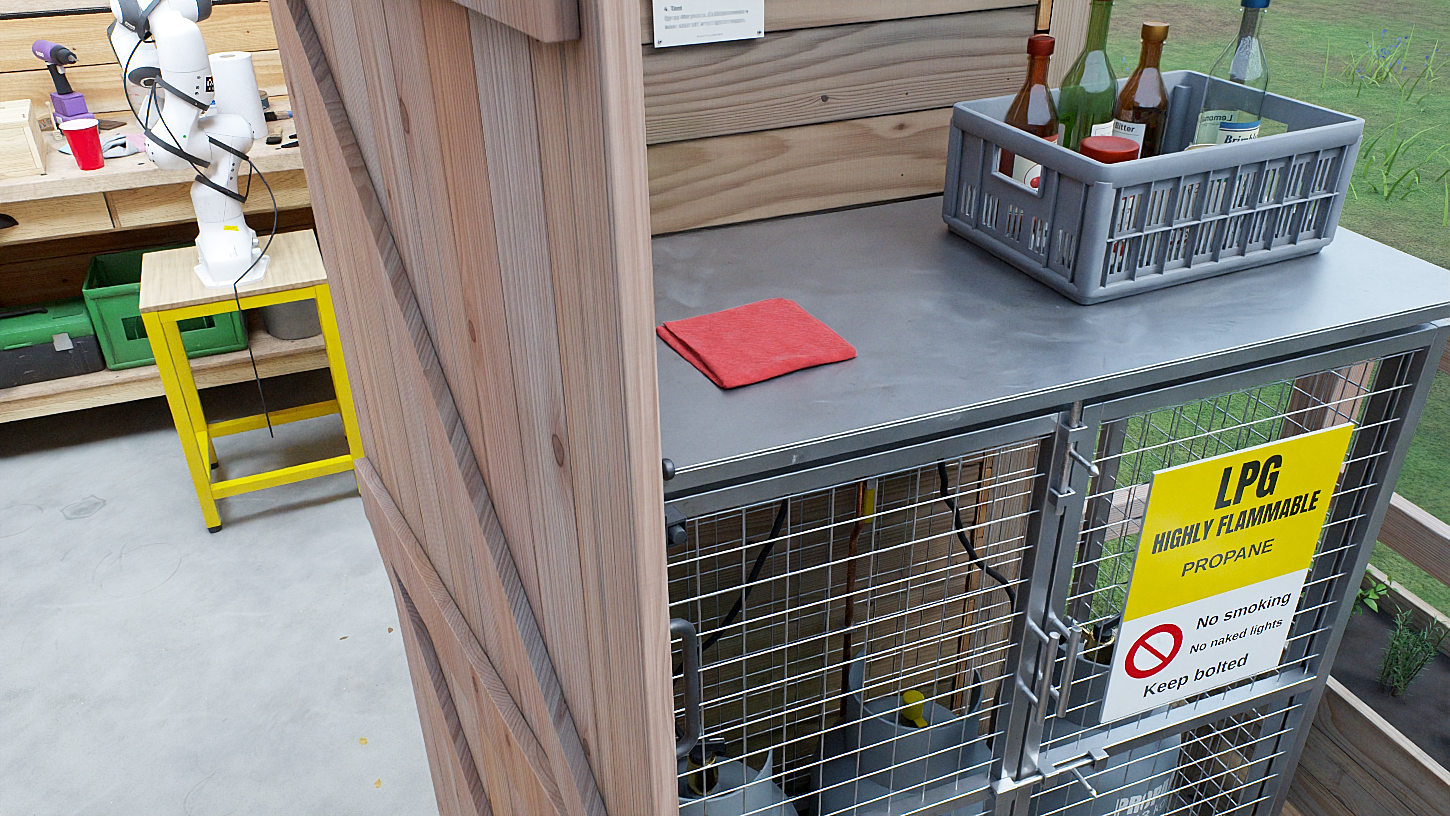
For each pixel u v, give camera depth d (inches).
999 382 44.99
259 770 92.19
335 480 129.62
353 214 39.92
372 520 56.39
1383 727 68.49
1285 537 56.52
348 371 54.58
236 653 104.46
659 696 28.13
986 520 79.09
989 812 59.76
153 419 142.55
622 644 28.34
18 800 90.01
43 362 130.14
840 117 60.03
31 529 122.20
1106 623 71.94
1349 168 53.60
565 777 35.09
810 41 57.53
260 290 110.86
